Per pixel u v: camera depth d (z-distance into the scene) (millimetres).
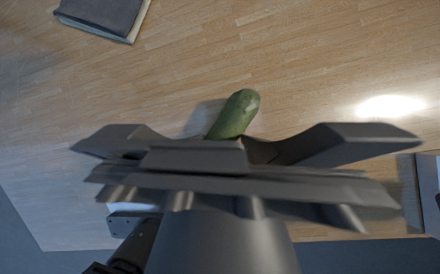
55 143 223
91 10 162
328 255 1080
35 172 243
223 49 157
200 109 175
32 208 264
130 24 155
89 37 178
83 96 197
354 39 137
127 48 173
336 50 141
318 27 140
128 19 155
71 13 162
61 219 258
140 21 160
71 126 211
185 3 153
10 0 184
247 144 114
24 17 186
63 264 1621
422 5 125
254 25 148
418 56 133
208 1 150
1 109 225
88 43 180
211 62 162
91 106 199
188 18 156
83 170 225
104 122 201
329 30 139
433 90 136
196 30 157
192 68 167
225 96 167
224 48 157
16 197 265
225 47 156
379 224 171
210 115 175
